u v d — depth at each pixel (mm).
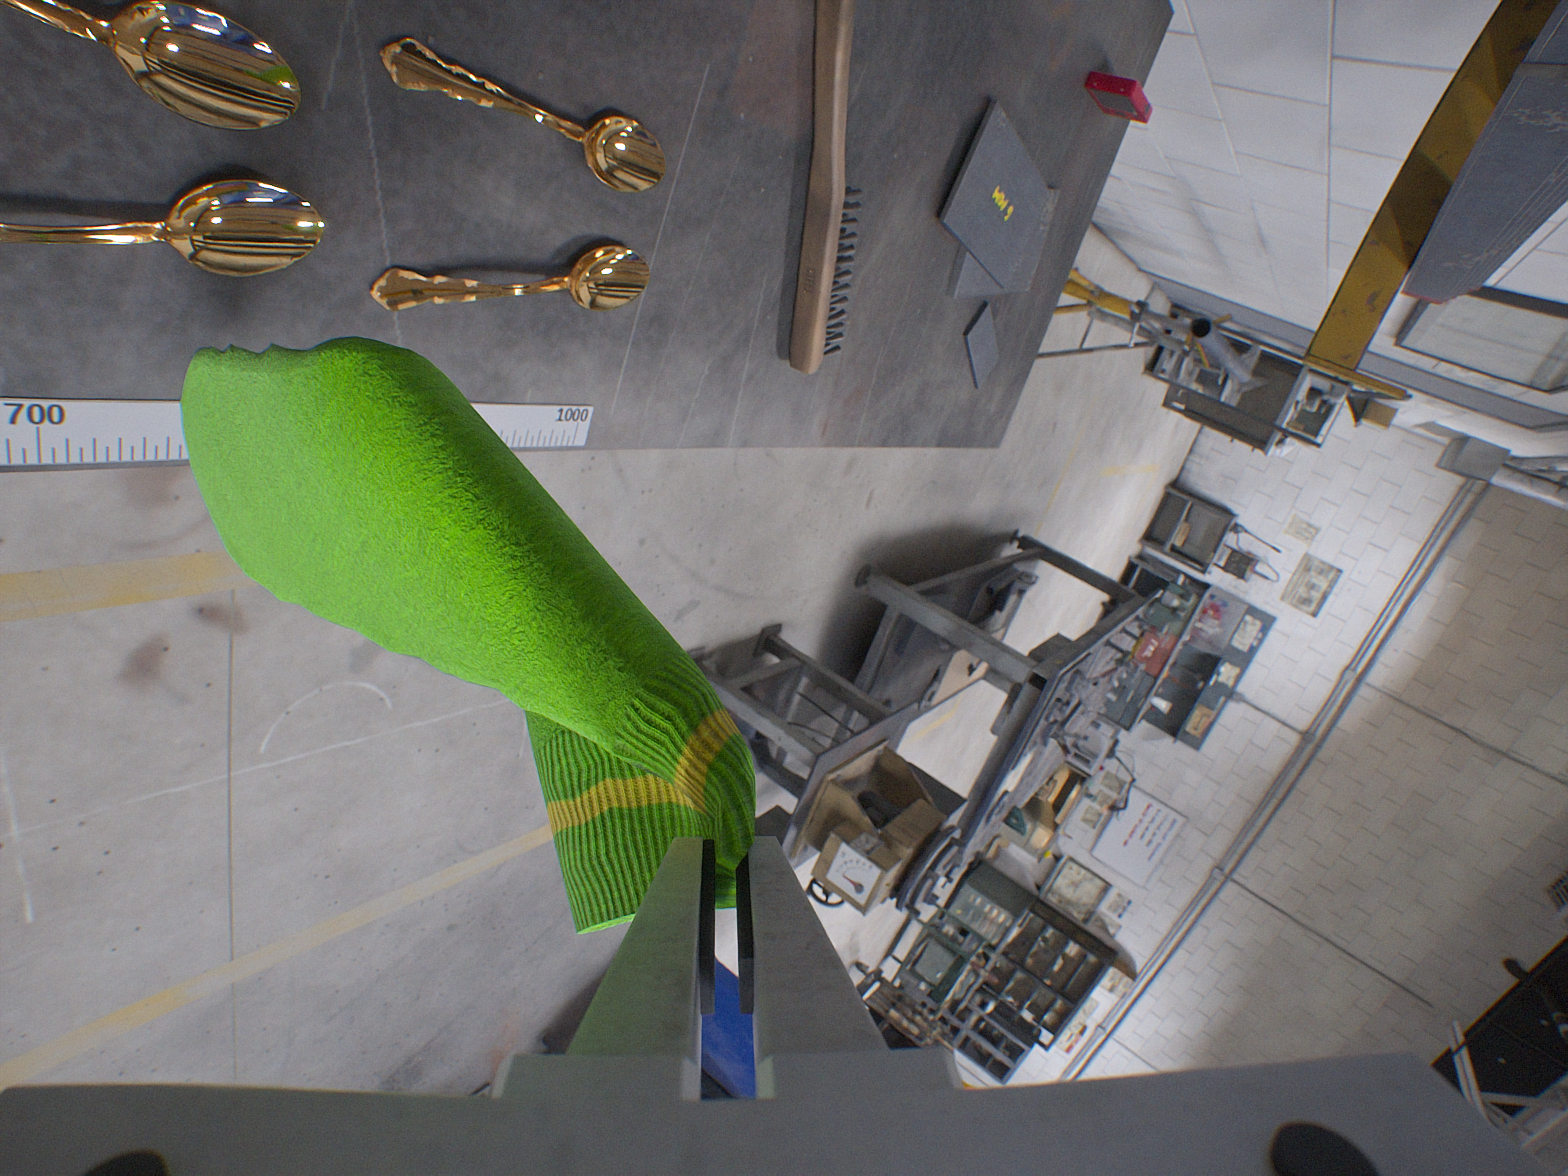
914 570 3706
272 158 320
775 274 615
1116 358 4676
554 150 422
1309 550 8015
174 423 340
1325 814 8242
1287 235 2201
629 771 165
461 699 1869
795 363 674
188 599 1245
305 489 188
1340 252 2139
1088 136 917
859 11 538
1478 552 7133
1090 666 3319
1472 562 7171
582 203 454
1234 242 2585
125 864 1360
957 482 3603
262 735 1478
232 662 1360
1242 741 8676
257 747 1481
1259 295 3431
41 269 278
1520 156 411
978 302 902
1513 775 7202
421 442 162
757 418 689
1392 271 710
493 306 444
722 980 3025
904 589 3186
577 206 452
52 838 1233
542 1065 75
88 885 1320
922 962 10837
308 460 179
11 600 1038
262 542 231
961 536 3984
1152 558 8937
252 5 288
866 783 2685
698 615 2490
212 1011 1683
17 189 264
